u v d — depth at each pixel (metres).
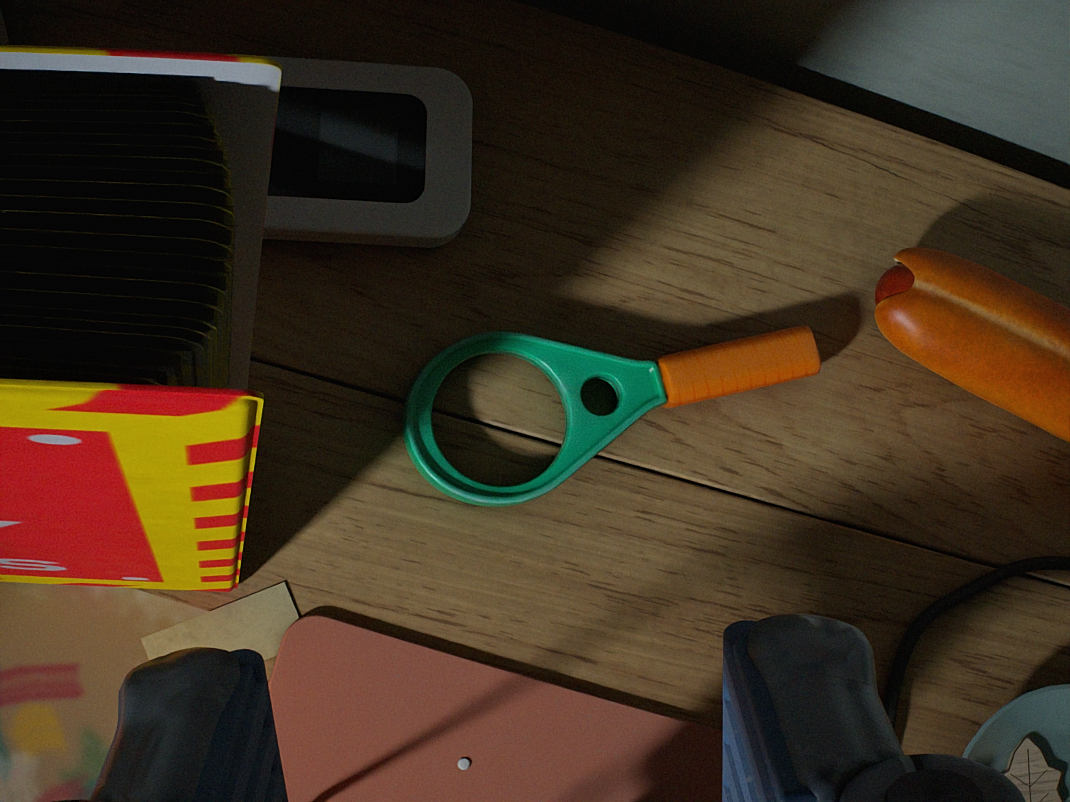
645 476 0.554
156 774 0.124
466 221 0.559
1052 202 0.612
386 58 0.565
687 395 0.550
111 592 0.508
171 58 0.226
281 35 0.558
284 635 0.515
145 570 0.448
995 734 0.550
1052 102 0.584
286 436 0.531
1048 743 0.562
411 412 0.528
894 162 0.600
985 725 0.543
